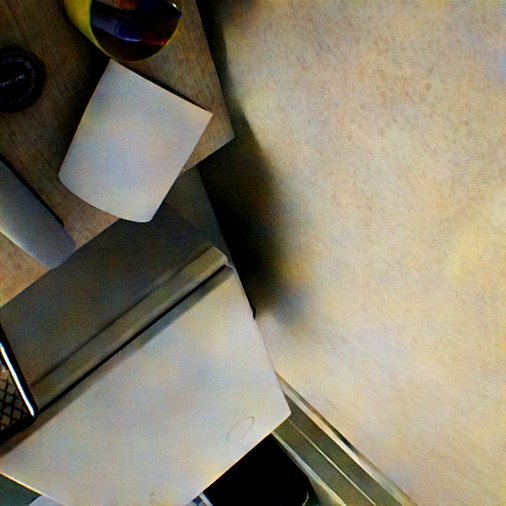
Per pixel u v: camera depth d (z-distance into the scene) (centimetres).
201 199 74.0
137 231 61.7
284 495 212.9
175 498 76.0
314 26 35.7
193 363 59.6
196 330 56.6
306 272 68.1
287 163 52.9
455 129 31.3
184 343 56.4
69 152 38.3
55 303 57.1
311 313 77.1
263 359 70.0
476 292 40.2
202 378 62.5
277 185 58.2
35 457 49.8
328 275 62.7
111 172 36.7
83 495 59.2
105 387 51.5
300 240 62.9
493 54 25.5
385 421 81.6
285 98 45.2
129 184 37.3
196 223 75.9
